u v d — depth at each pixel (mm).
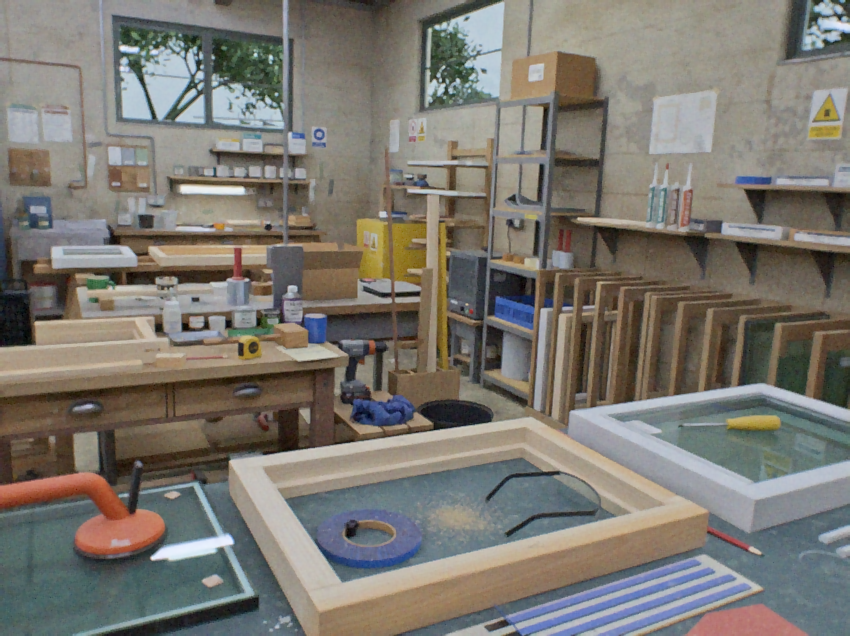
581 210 4355
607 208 4215
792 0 3157
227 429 3244
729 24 3394
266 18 6590
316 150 7049
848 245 2789
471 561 878
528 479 1268
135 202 6372
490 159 5203
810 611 901
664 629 851
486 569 864
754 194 3254
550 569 914
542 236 4137
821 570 1001
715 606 899
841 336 2581
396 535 1025
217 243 6149
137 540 925
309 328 2552
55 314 5797
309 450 1210
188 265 4515
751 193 3243
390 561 965
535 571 903
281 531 932
